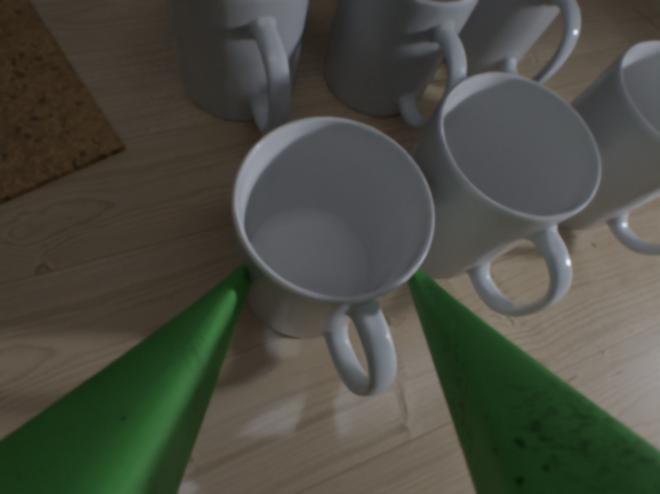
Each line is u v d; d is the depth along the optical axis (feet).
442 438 0.749
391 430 0.738
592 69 1.206
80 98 0.862
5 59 0.866
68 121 0.838
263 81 0.821
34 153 0.800
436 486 0.717
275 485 0.675
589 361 0.856
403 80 0.882
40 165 0.794
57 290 0.728
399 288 0.843
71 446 0.252
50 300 0.720
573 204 0.630
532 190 0.774
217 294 0.468
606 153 0.767
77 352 0.697
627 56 0.784
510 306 0.746
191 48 0.759
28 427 0.269
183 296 0.762
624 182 0.782
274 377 0.737
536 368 0.334
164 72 0.940
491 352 0.356
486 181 0.887
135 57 0.941
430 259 0.785
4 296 0.710
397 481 0.709
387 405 0.753
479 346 0.365
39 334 0.697
